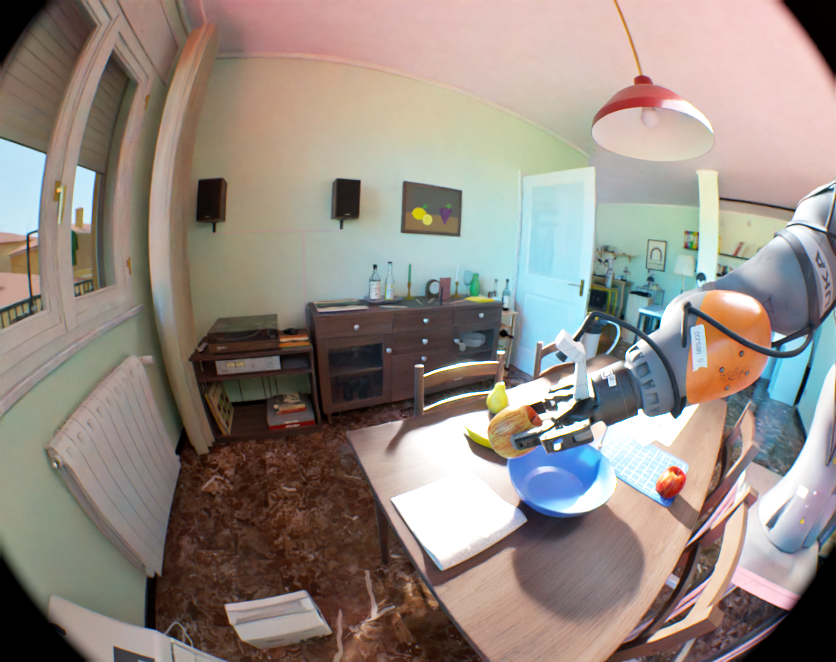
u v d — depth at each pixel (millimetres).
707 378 177
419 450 648
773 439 811
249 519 940
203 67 837
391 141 1921
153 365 1120
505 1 845
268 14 870
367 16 1066
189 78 769
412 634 517
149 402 851
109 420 512
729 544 137
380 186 1979
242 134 1427
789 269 105
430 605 649
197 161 1330
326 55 1466
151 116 797
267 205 1651
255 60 1264
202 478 1091
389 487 520
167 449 907
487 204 2452
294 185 1701
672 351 214
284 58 1357
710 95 810
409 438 695
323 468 1402
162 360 1254
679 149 497
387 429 729
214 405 1359
